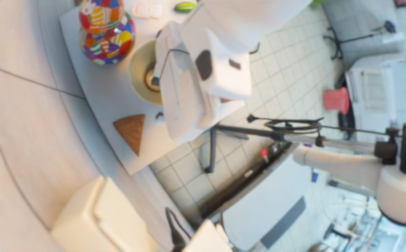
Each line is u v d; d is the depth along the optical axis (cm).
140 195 44.4
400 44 127.8
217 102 19.2
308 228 219.7
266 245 176.9
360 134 213.2
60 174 13.5
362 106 191.5
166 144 49.0
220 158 142.9
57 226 7.7
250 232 124.8
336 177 227.3
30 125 11.2
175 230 20.8
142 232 14.7
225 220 113.3
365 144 33.8
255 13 14.0
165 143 48.8
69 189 13.8
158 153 48.1
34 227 6.0
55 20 29.6
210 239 15.9
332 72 222.0
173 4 47.1
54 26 28.0
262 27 15.6
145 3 42.6
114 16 23.7
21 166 7.8
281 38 169.3
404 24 102.5
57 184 12.0
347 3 176.8
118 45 31.8
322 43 209.7
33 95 13.3
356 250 276.6
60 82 24.4
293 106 179.1
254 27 15.5
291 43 176.7
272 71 163.7
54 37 26.7
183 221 104.2
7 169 5.9
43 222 7.3
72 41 35.5
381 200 22.9
